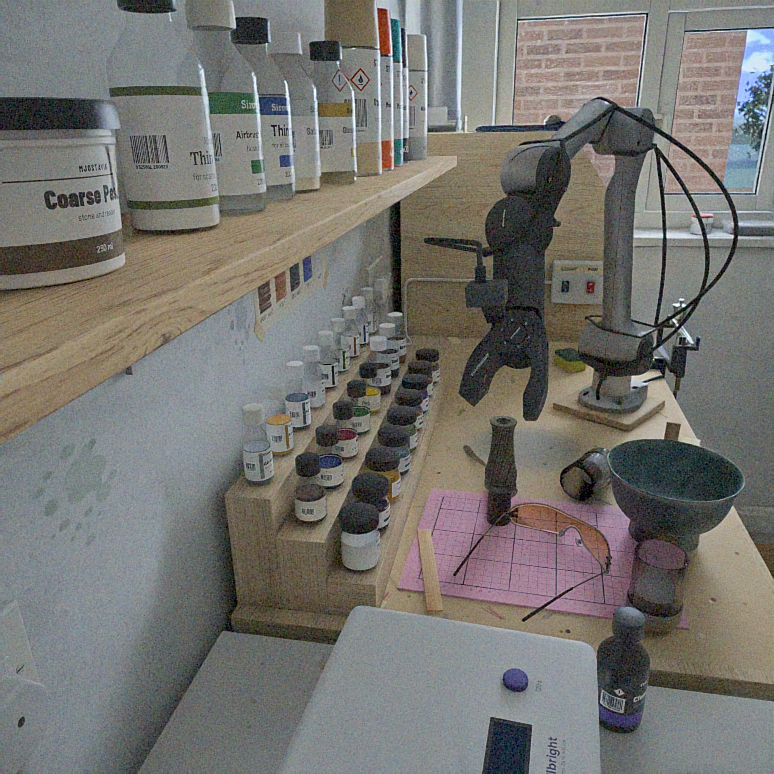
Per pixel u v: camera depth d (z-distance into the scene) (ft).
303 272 3.075
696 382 7.206
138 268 0.973
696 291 6.863
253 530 2.214
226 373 2.309
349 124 2.210
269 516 2.180
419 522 2.803
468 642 1.677
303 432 2.622
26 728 1.266
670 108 6.826
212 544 2.271
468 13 6.341
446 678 1.569
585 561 2.516
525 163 2.697
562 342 5.062
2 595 1.324
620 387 3.719
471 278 5.058
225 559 2.384
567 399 3.900
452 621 1.755
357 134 2.596
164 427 1.913
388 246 5.068
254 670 2.057
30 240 0.835
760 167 6.910
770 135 6.743
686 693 1.941
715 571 2.460
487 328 5.176
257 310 2.550
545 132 4.588
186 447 2.050
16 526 1.352
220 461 2.299
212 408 2.215
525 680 1.537
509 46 6.867
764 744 1.778
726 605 2.287
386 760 1.369
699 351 7.079
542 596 2.335
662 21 6.532
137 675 1.839
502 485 2.659
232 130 1.459
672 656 2.074
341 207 1.659
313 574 2.233
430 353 3.794
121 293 0.824
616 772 1.710
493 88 6.536
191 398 2.065
